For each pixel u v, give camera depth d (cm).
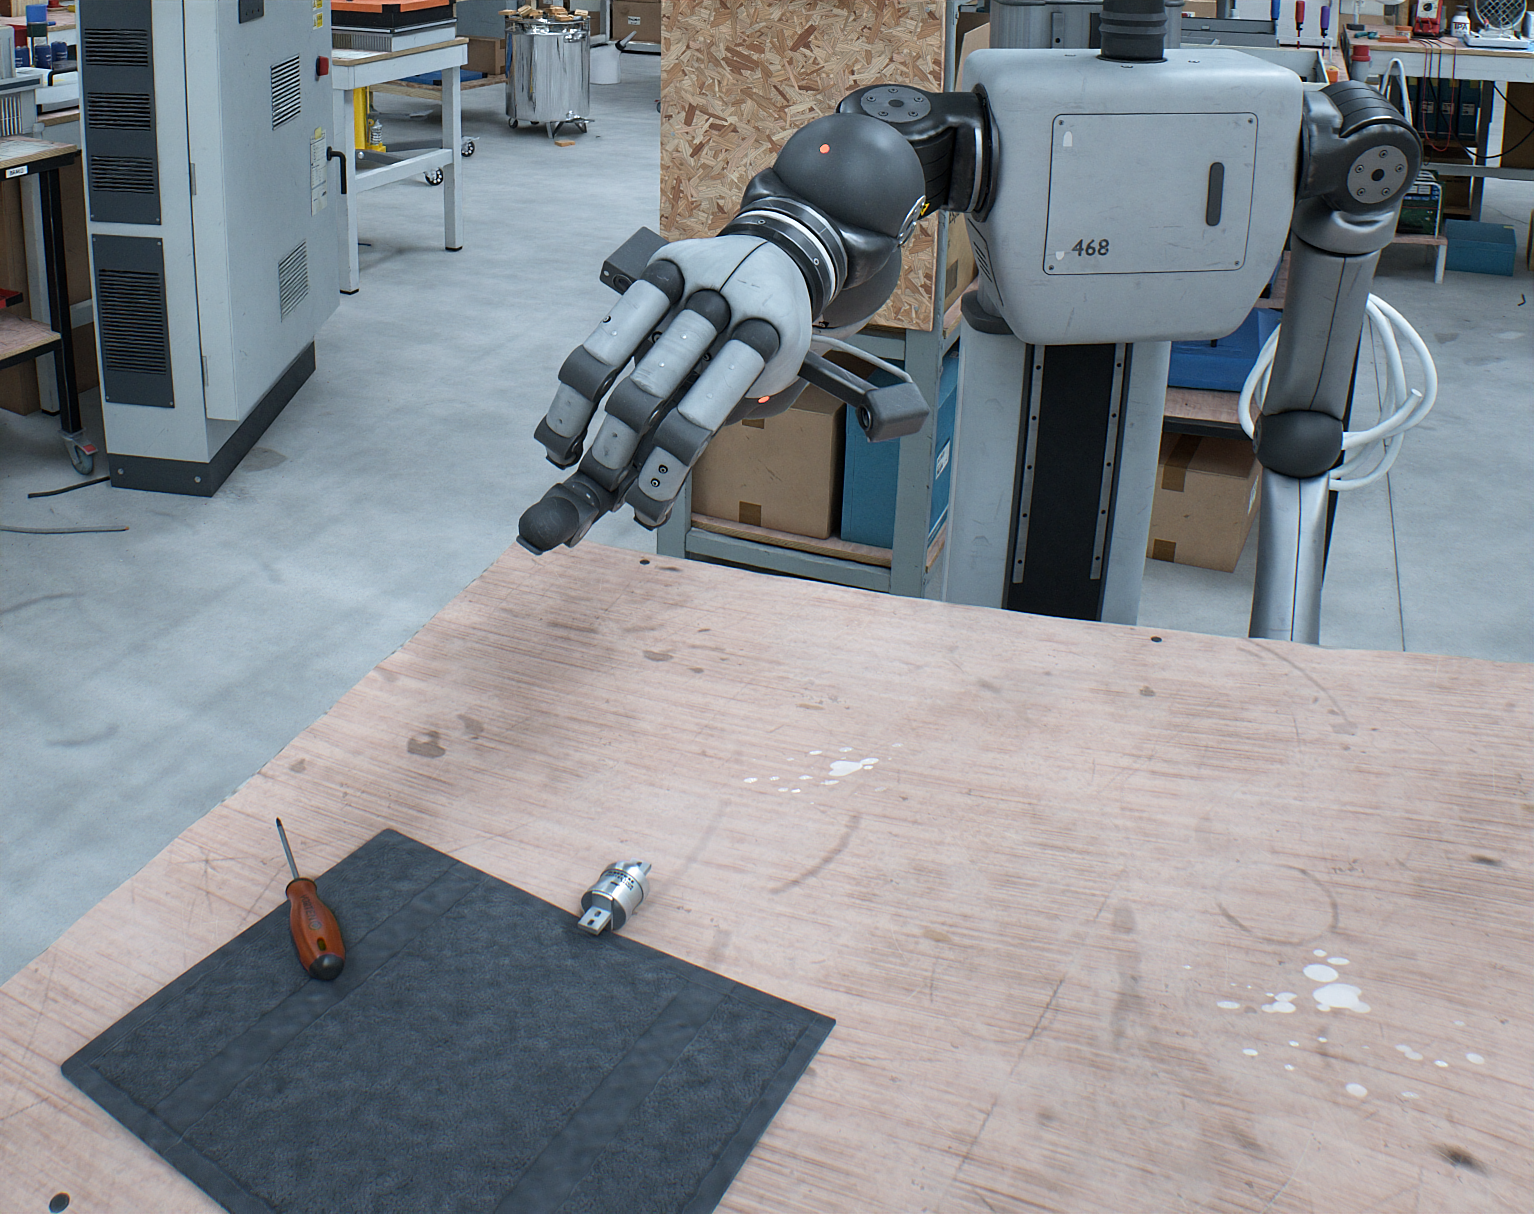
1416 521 266.6
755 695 93.3
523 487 307.0
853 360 282.7
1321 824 73.2
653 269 56.3
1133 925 66.4
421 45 476.5
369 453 324.1
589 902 68.9
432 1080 56.6
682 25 252.8
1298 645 94.3
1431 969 60.7
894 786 81.6
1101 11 129.6
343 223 448.7
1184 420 249.9
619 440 53.3
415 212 563.7
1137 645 96.9
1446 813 72.6
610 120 774.6
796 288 58.5
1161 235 121.8
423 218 554.1
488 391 367.1
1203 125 120.5
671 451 52.2
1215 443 269.2
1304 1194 49.5
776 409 96.9
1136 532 144.8
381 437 334.1
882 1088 56.3
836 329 74.5
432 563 269.5
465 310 437.1
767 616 104.8
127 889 69.6
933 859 73.9
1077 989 61.9
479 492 303.9
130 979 62.4
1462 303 411.6
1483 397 331.6
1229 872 69.9
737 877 73.1
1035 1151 52.1
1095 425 143.7
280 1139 52.6
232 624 241.2
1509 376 344.6
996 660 96.5
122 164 288.5
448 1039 59.4
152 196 288.8
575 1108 55.1
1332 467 235.4
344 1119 54.0
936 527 255.4
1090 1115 53.8
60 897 161.8
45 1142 51.9
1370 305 221.9
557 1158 52.2
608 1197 50.2
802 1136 53.6
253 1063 57.0
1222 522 254.1
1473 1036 56.5
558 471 316.0
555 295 453.9
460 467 317.4
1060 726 87.1
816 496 256.1
